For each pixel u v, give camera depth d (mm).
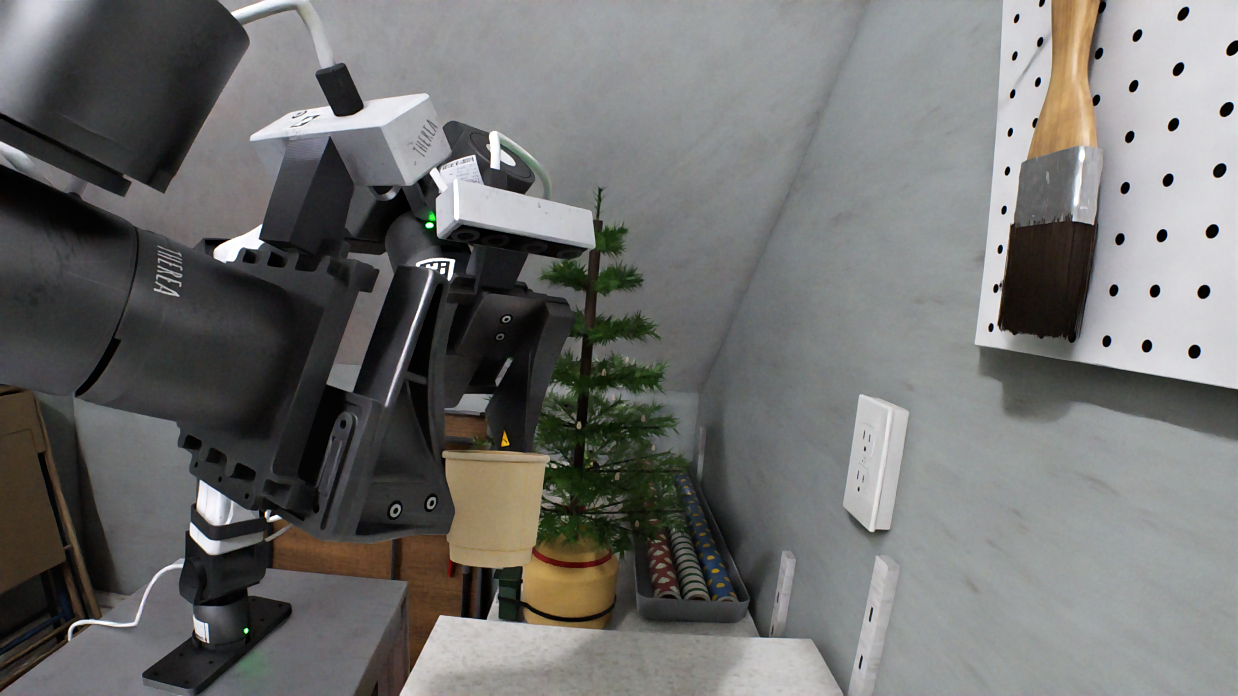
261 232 217
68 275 136
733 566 999
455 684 526
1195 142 225
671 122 847
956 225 461
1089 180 264
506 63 769
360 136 202
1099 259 281
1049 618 317
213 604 626
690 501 1299
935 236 494
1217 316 213
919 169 526
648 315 1334
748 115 824
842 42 705
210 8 140
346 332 1494
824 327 754
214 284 177
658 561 990
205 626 623
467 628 623
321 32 195
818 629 671
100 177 142
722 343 1419
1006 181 363
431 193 401
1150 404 266
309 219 211
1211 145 217
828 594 655
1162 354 239
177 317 163
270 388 193
